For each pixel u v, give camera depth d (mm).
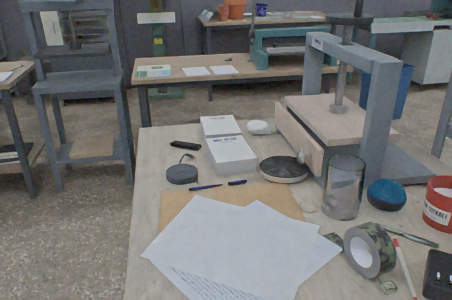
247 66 2491
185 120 3765
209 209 807
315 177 900
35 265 1945
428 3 4962
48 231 2198
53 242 2108
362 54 802
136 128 3600
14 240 2130
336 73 2459
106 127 3637
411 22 4100
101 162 2976
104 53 2272
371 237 594
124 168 2878
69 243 2098
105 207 2410
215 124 1150
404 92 3556
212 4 4560
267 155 1043
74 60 4008
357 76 5130
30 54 4314
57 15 3801
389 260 590
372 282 619
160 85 2317
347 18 840
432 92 4429
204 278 632
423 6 4969
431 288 574
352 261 648
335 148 1007
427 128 3465
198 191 875
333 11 4818
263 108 4041
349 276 632
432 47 4221
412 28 4122
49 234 2173
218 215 787
